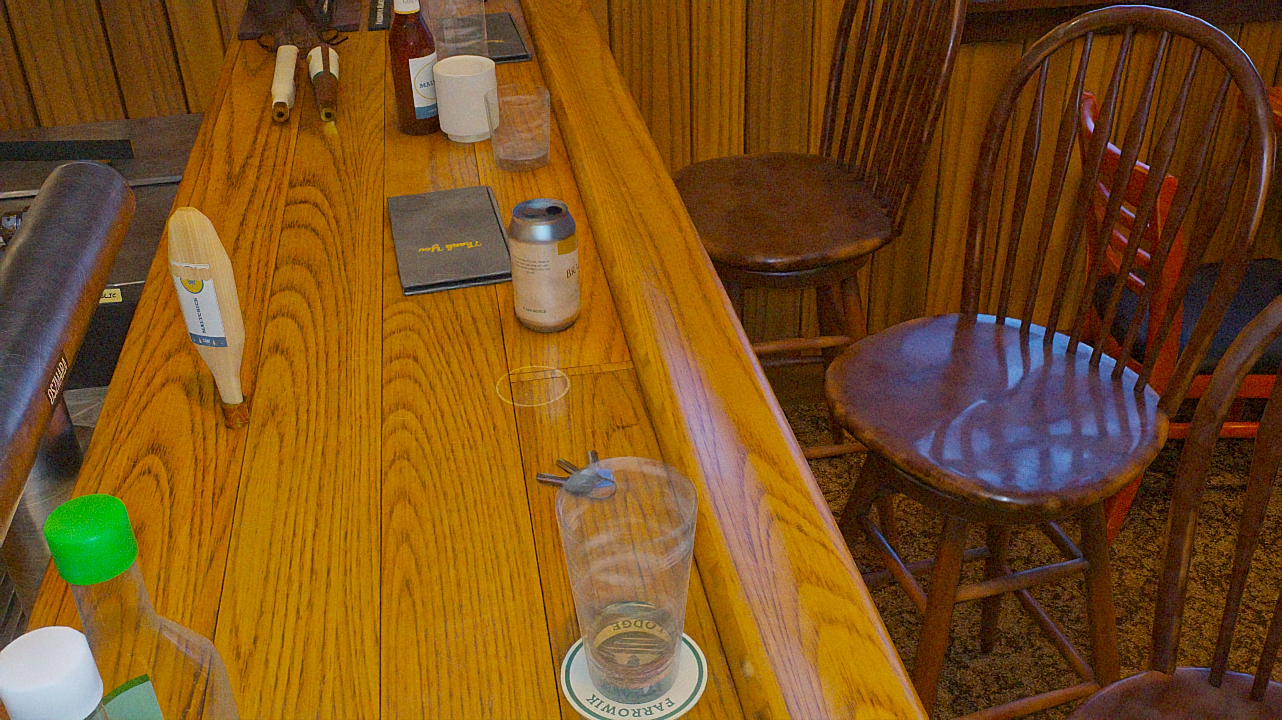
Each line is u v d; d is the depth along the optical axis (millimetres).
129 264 1886
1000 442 1610
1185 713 1216
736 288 2185
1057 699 1811
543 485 1026
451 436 1088
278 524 991
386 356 1203
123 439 1096
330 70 1819
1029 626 2368
